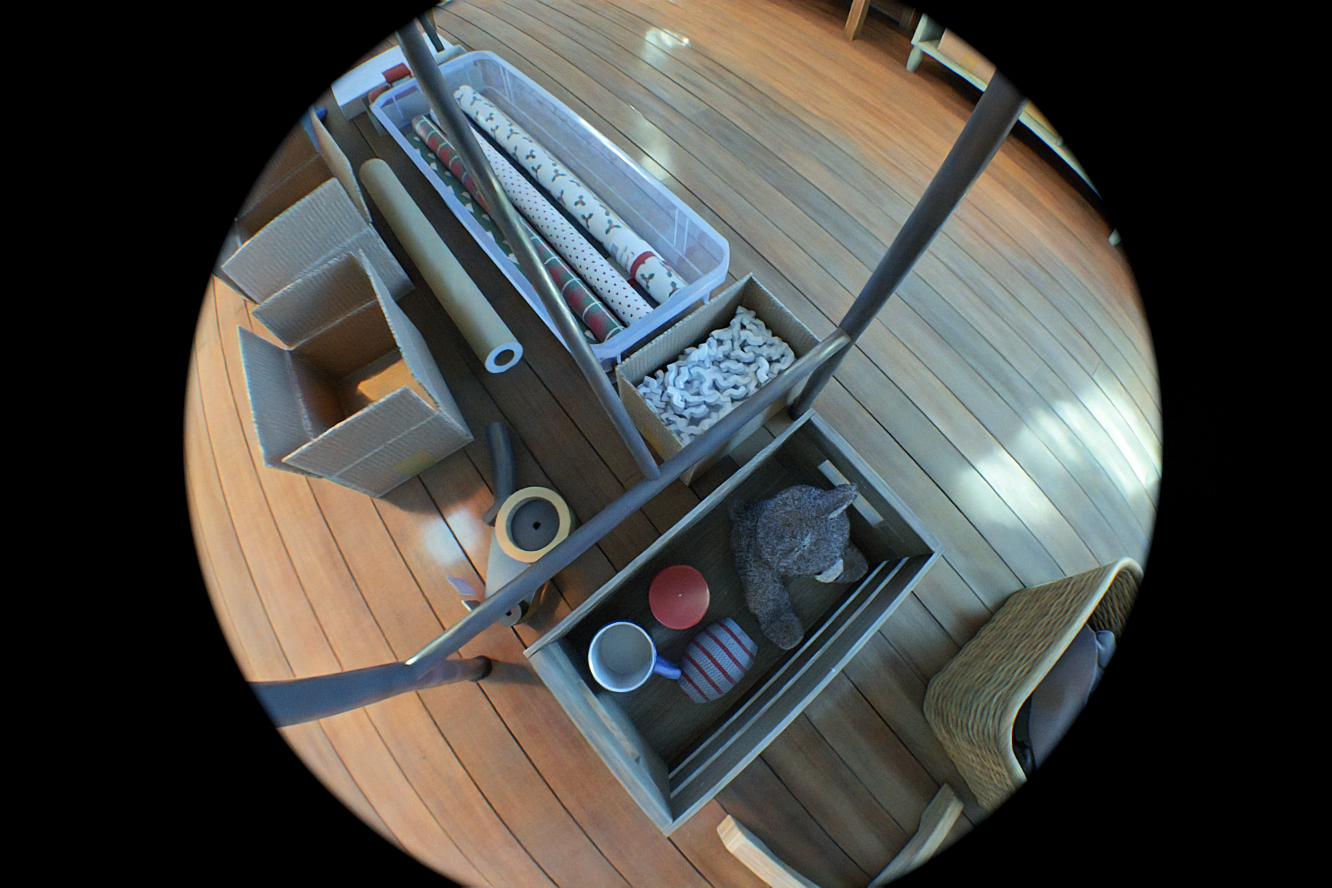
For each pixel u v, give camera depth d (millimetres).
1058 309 842
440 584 599
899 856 475
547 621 592
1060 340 812
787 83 1056
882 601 485
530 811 506
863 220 885
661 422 553
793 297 802
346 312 604
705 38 1123
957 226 902
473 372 717
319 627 565
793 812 520
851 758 546
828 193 907
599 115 968
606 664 561
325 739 510
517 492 598
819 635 546
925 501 678
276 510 617
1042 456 717
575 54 1064
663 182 890
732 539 591
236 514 609
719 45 1114
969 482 693
